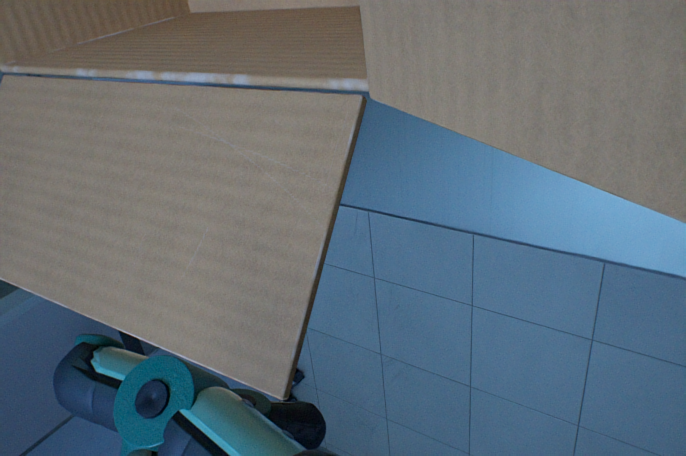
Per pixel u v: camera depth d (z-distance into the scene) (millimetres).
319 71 188
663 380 1301
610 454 1492
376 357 1836
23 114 269
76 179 238
